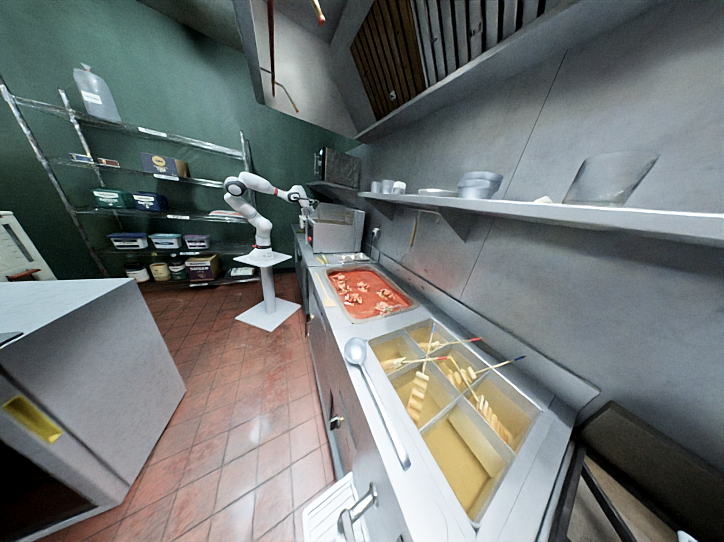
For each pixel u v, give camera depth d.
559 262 0.502
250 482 0.752
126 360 0.677
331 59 1.125
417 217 1.006
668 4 0.344
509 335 0.609
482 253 0.693
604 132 0.420
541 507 0.301
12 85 1.155
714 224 0.197
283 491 0.744
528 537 0.270
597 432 0.432
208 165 1.769
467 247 0.747
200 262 1.775
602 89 0.419
